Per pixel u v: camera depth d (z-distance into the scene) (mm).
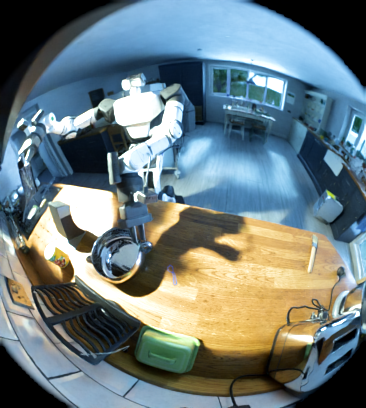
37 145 266
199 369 218
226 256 446
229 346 260
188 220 547
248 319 306
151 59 1927
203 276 412
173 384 147
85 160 2291
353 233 891
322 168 1628
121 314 265
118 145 2191
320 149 1606
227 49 1181
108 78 2379
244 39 612
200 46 1191
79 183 2372
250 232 493
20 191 877
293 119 2694
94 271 429
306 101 1951
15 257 303
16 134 1660
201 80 2549
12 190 797
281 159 2475
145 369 193
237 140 2989
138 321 250
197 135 3194
